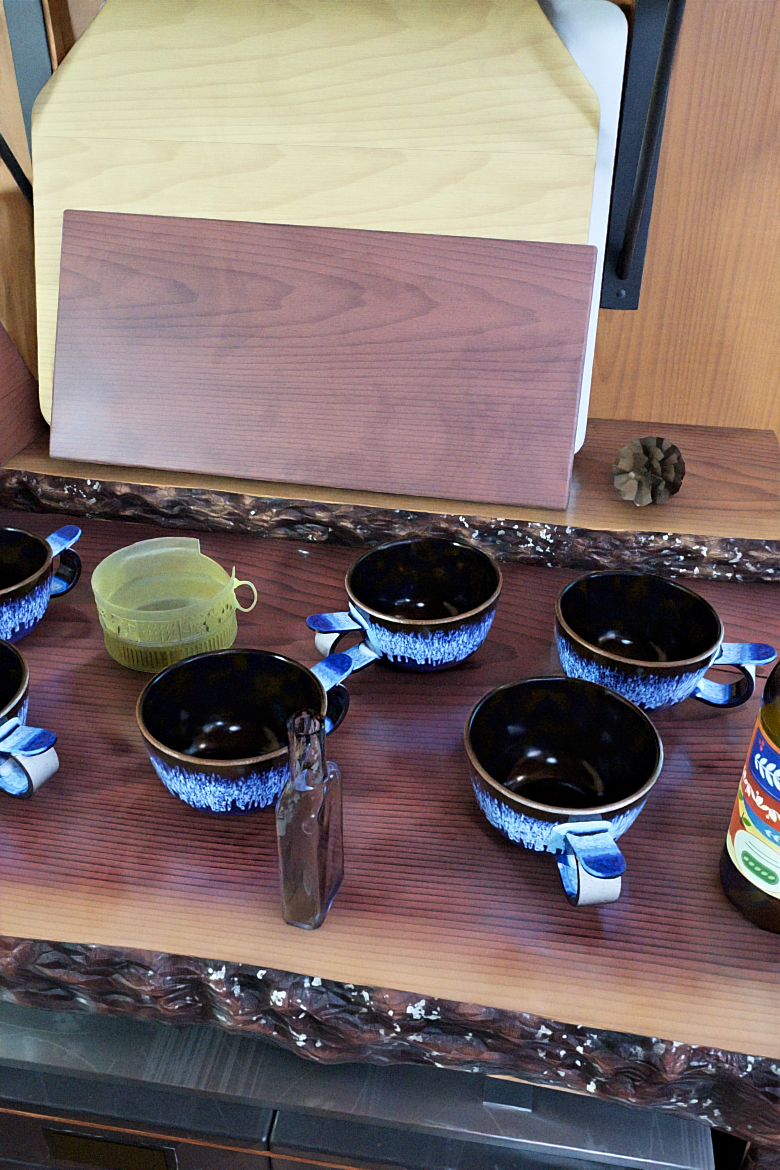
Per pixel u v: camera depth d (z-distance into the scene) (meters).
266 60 0.796
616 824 0.506
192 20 0.797
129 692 0.663
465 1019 0.469
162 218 0.814
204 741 0.603
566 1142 0.486
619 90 0.785
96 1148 0.520
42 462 0.865
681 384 0.929
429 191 0.801
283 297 0.806
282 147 0.809
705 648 0.639
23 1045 0.526
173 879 0.530
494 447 0.795
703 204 0.845
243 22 0.792
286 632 0.722
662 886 0.529
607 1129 0.491
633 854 0.547
